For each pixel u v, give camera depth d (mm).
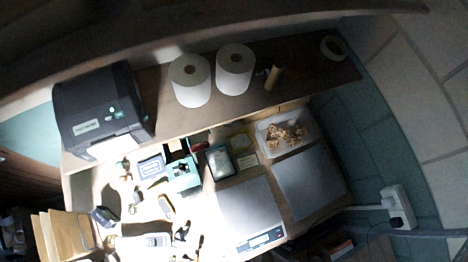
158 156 863
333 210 862
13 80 183
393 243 718
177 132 515
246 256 765
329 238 1018
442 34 373
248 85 575
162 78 569
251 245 758
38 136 622
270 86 569
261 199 807
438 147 473
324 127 1020
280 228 787
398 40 509
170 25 230
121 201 792
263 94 582
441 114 443
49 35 198
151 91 550
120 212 775
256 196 810
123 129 398
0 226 875
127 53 217
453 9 315
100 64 213
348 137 868
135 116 402
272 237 777
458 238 411
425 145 517
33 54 199
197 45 579
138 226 764
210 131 926
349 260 680
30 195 1122
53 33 199
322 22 680
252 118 906
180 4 246
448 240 450
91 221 734
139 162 861
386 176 705
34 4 161
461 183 406
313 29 703
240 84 521
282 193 875
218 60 484
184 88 455
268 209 795
